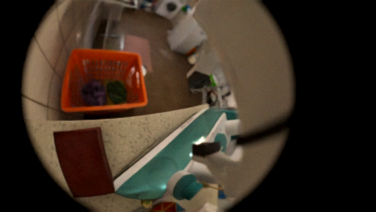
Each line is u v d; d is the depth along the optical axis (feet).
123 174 0.297
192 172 0.258
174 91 4.791
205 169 0.229
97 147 0.214
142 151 0.428
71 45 1.145
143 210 0.253
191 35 4.731
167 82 4.743
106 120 0.394
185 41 5.219
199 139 0.634
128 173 0.298
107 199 0.215
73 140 0.178
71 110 0.890
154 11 7.560
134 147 0.416
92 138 0.216
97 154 0.205
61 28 0.636
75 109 0.929
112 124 0.404
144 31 5.315
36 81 0.386
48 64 0.570
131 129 0.445
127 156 0.380
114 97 2.152
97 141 0.220
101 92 1.953
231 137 0.523
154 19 6.727
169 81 4.844
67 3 0.485
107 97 2.160
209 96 6.746
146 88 3.963
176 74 5.361
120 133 0.408
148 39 5.202
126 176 0.283
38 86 0.422
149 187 0.219
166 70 5.020
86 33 1.894
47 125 0.211
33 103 0.337
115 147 0.369
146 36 5.217
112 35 3.809
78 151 0.174
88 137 0.210
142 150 0.430
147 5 6.705
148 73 4.294
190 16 4.285
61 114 0.928
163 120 0.564
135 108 3.408
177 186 0.190
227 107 3.280
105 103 2.094
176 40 5.576
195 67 0.261
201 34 4.668
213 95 6.702
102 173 0.185
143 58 4.430
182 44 5.476
